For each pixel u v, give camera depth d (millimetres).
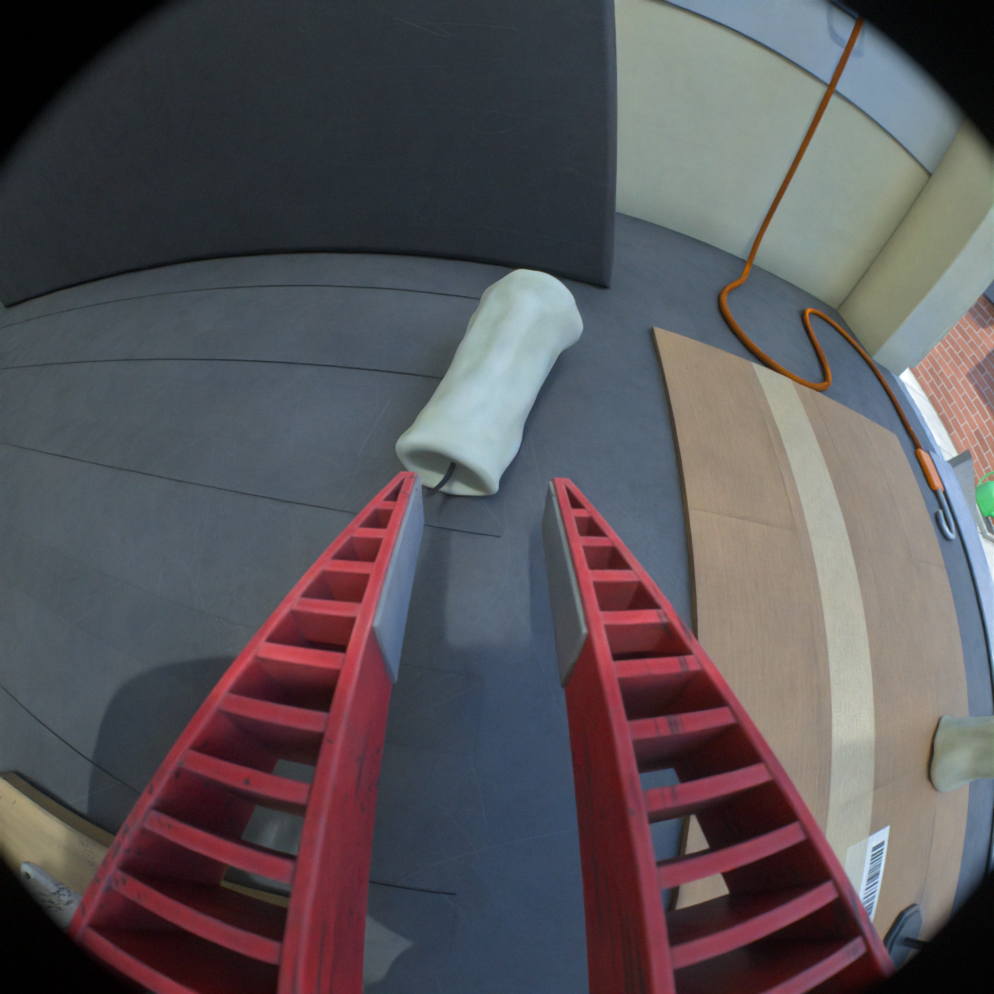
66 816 60
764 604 163
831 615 165
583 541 78
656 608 65
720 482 195
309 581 63
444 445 133
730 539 178
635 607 72
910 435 294
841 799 114
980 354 1288
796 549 182
